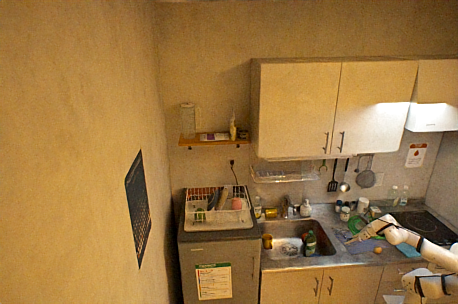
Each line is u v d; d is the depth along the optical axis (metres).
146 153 1.297
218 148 2.026
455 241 1.877
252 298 1.757
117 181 0.865
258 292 1.847
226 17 1.710
